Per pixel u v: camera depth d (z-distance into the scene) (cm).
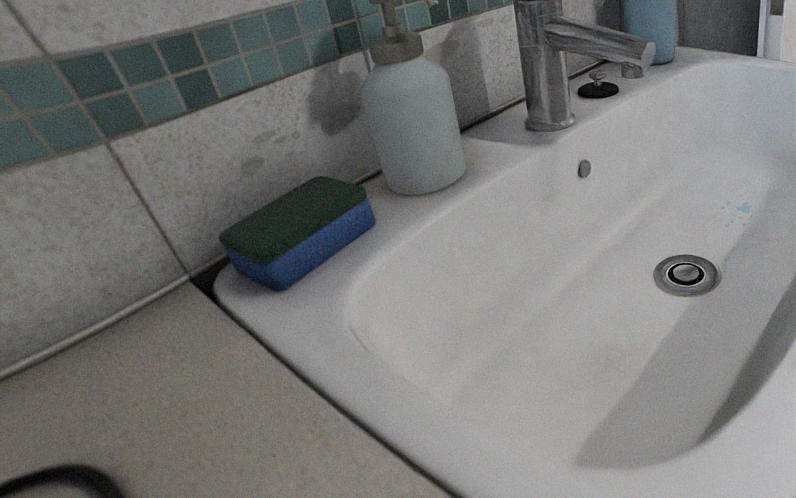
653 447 37.5
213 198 33.4
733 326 48.2
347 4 38.1
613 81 64.1
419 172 40.3
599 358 45.4
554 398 41.5
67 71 24.6
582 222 56.0
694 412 40.2
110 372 25.6
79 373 25.5
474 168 45.4
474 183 43.2
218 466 21.0
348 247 35.8
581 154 53.8
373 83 36.8
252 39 32.6
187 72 29.6
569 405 40.9
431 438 22.9
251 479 20.6
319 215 33.4
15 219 24.4
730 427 23.5
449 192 42.0
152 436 22.2
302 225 32.5
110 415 23.2
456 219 41.0
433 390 38.5
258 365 26.4
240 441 22.2
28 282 25.4
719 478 21.2
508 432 37.7
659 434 38.5
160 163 29.7
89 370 25.7
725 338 47.0
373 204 40.8
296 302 30.8
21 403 23.8
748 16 114.4
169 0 27.6
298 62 36.2
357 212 36.1
